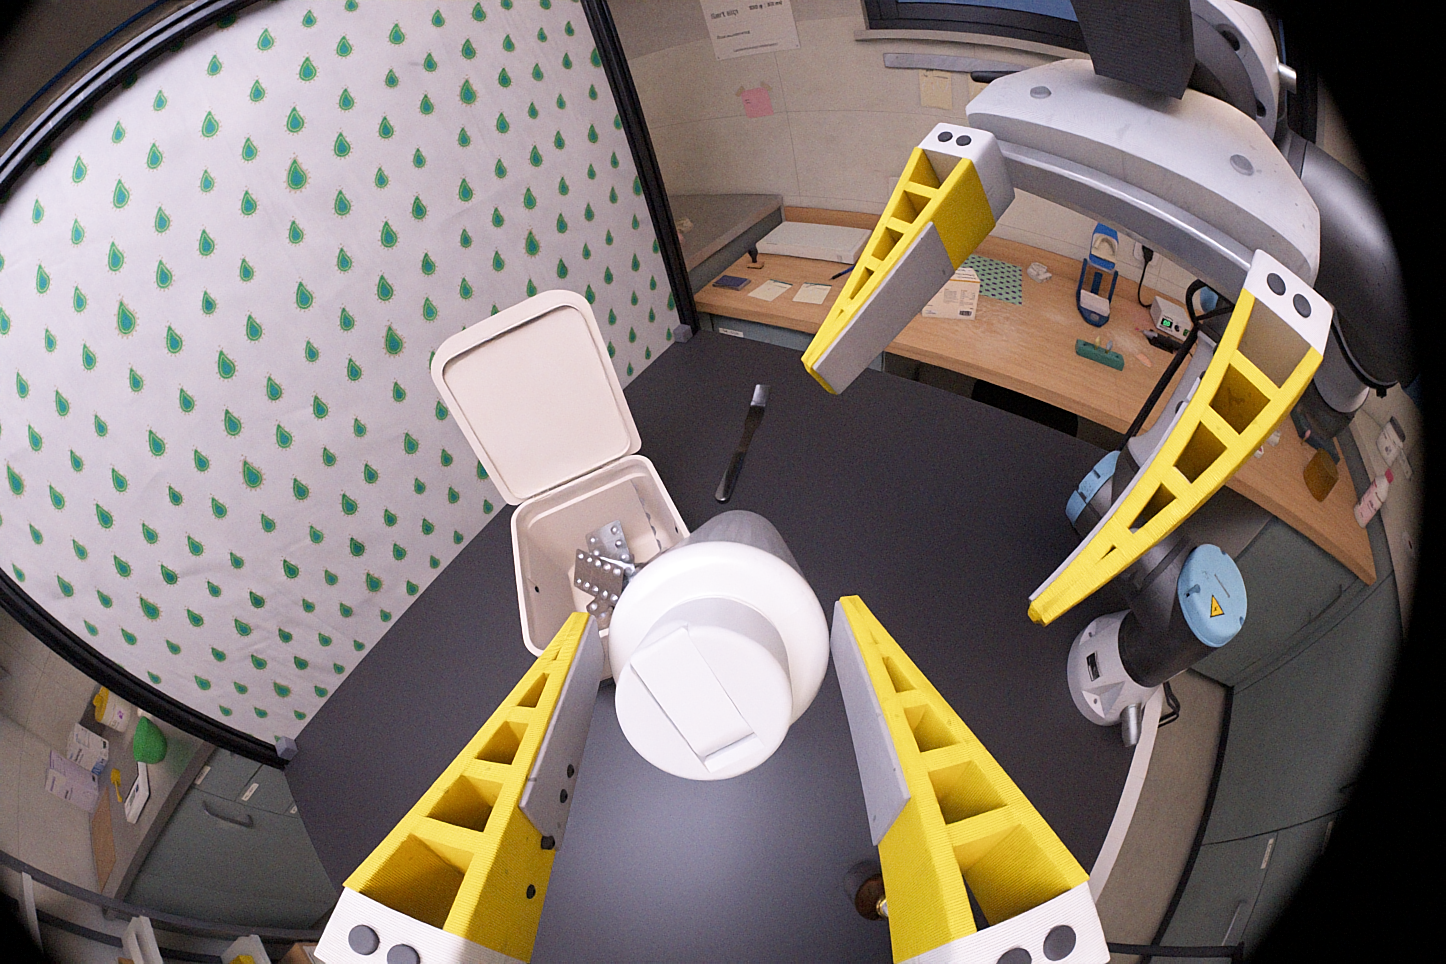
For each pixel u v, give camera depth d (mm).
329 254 385
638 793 380
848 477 573
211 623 368
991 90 62
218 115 207
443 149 431
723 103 1162
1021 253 881
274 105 252
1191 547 174
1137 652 209
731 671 64
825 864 282
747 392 743
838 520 534
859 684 64
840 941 220
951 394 613
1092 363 609
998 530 447
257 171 277
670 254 777
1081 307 703
